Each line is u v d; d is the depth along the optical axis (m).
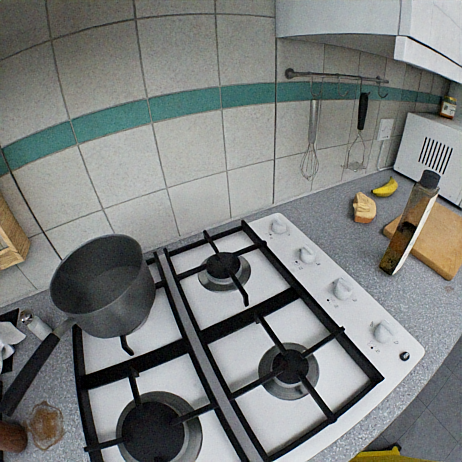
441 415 0.784
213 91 0.435
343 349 0.359
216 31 0.363
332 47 0.488
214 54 0.389
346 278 0.480
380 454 0.634
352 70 0.559
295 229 0.613
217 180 0.567
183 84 0.398
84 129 0.351
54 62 0.257
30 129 0.293
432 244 0.523
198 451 0.240
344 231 0.610
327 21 0.297
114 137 0.391
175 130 0.446
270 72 0.465
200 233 0.620
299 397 0.302
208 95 0.436
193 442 0.250
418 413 0.832
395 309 0.415
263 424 0.274
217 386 0.321
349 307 0.424
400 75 0.657
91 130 0.360
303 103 0.554
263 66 0.449
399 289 0.452
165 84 0.382
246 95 0.474
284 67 0.472
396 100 0.722
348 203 0.715
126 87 0.350
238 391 0.282
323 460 0.228
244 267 0.512
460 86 0.774
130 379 0.287
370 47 0.418
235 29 0.374
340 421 0.267
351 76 0.532
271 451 0.242
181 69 0.379
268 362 0.348
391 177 0.802
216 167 0.545
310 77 0.517
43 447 0.198
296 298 0.436
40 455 0.186
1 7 0.143
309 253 0.507
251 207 0.673
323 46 0.477
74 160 0.371
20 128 0.280
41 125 0.301
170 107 0.413
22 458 0.169
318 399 0.266
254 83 0.466
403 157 0.832
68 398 0.280
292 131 0.590
